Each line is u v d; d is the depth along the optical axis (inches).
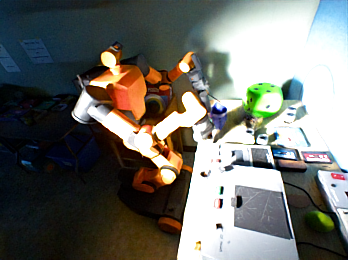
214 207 20.72
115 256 52.53
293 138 32.87
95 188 72.94
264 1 38.92
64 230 61.15
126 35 51.81
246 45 45.66
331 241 20.47
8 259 56.60
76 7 50.01
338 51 29.64
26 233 62.45
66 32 56.02
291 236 17.52
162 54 52.95
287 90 50.81
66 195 72.48
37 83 75.59
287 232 17.71
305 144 31.36
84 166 77.54
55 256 55.12
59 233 60.60
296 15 39.16
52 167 84.23
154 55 53.80
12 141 90.76
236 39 45.31
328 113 31.23
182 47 50.09
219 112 38.98
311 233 21.37
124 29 50.78
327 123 31.33
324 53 33.72
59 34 57.13
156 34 49.48
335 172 24.83
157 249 52.24
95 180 76.23
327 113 31.52
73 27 54.29
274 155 30.49
